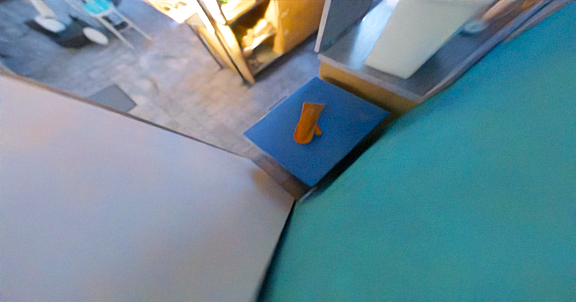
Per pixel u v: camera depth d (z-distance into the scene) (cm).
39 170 20.2
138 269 17.4
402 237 15.2
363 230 20.9
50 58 268.8
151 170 33.2
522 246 9.3
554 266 8.3
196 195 36.1
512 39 51.3
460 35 74.3
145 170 32.0
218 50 188.1
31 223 15.9
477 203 12.7
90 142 29.3
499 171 13.7
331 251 22.8
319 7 182.2
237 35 156.0
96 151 28.2
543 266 8.5
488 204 12.1
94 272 15.4
